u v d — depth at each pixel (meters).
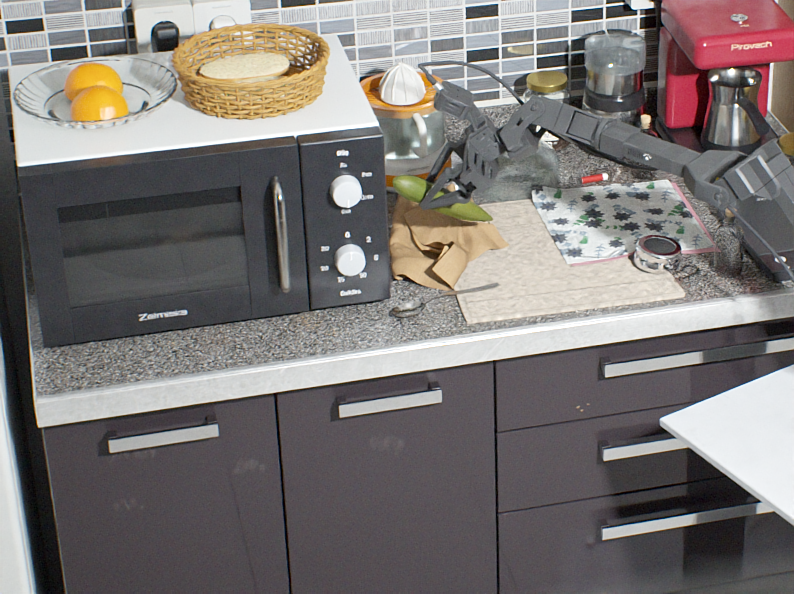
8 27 2.870
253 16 2.960
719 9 2.976
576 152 3.098
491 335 2.611
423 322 2.642
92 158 2.485
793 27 2.917
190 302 2.588
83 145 2.514
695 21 2.936
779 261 2.479
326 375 2.568
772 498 2.408
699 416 2.566
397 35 3.036
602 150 2.570
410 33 3.040
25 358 3.131
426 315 2.658
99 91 2.547
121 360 2.561
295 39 2.711
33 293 2.714
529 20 3.084
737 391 2.618
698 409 2.580
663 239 2.774
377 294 2.658
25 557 2.543
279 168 2.531
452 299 2.695
